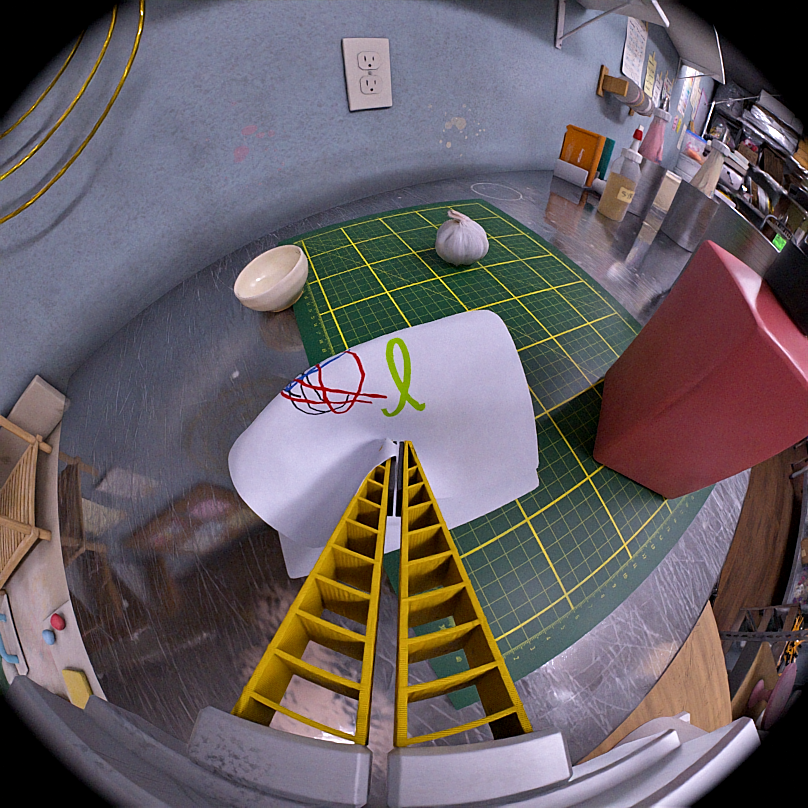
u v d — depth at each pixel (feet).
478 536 0.436
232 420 0.574
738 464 0.236
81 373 0.715
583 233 0.984
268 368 0.640
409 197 1.129
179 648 0.322
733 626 1.556
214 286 0.852
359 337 0.657
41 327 0.525
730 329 0.170
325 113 0.760
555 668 0.310
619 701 0.238
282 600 0.397
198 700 0.266
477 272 0.775
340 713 0.290
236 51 0.339
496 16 0.452
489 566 0.409
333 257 0.845
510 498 0.457
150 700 0.231
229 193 0.828
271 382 0.619
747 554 2.155
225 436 0.555
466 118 1.062
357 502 0.266
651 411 0.321
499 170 1.508
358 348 0.369
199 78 0.359
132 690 0.230
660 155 0.834
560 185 1.374
